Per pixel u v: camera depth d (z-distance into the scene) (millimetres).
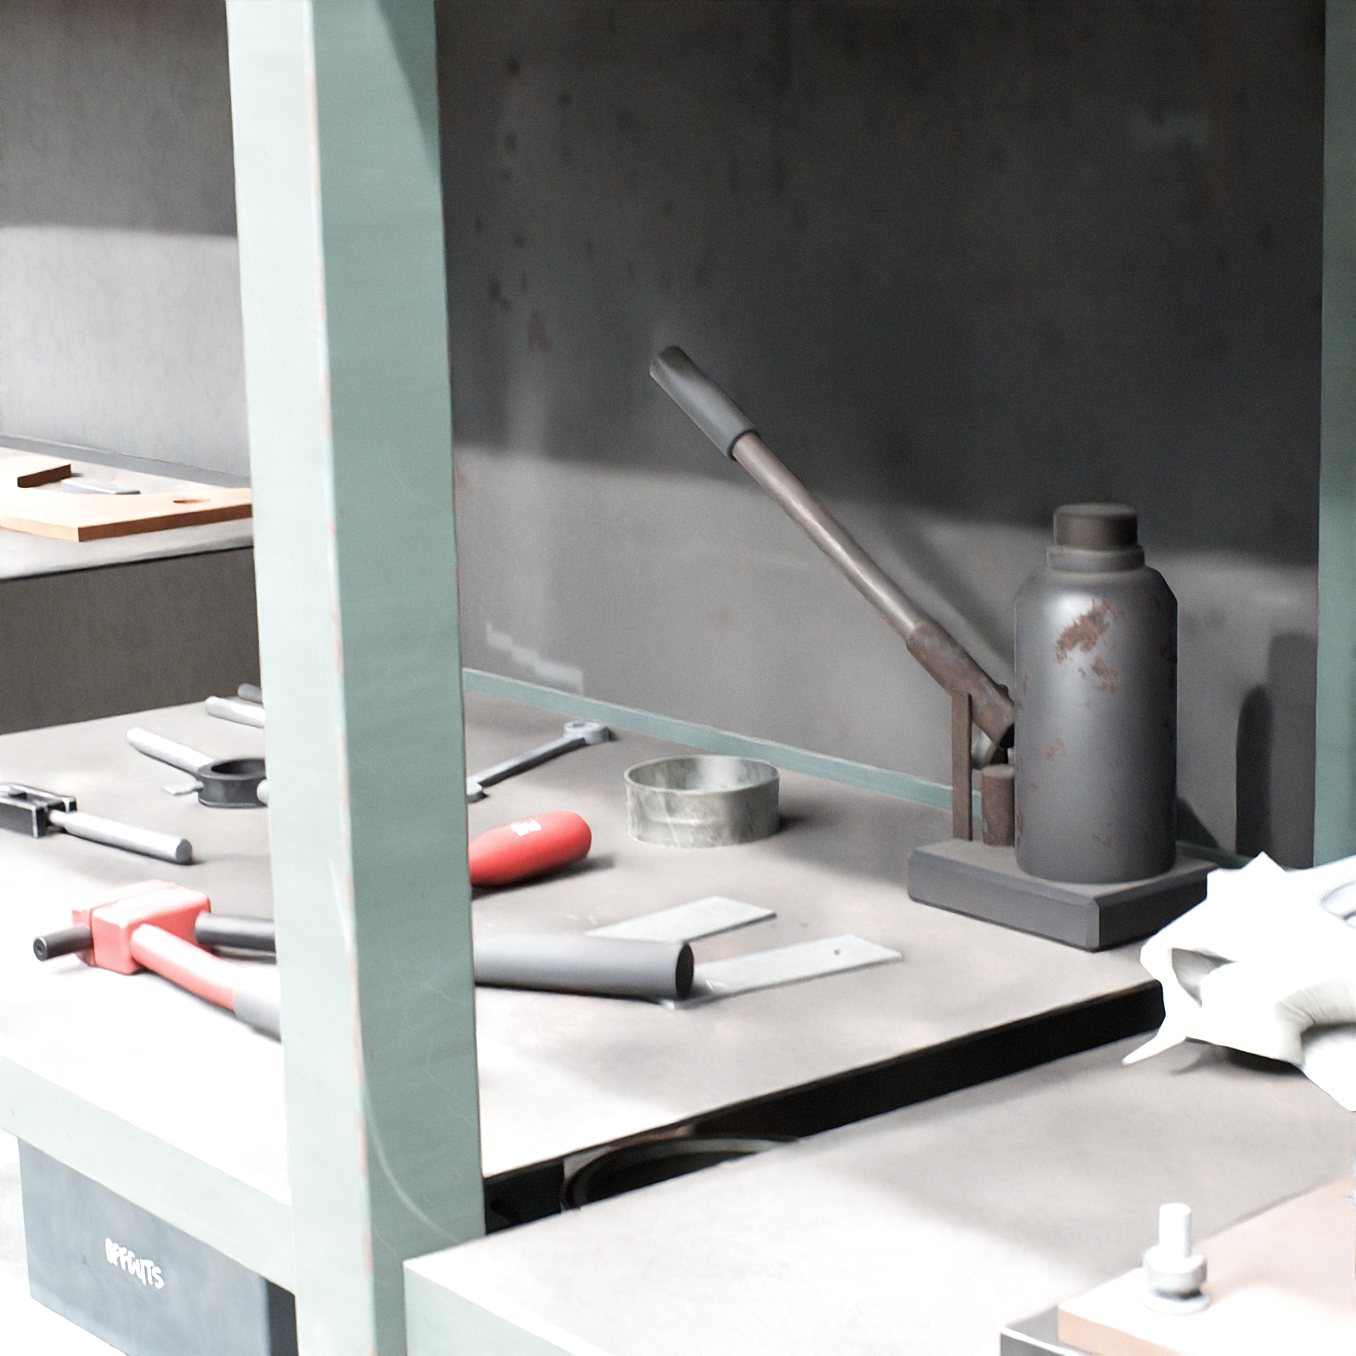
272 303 984
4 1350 1703
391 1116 1024
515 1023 1290
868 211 1672
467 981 1036
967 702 1449
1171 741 1387
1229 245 1475
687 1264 1027
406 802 1010
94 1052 1265
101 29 2648
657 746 1800
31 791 1652
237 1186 1120
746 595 1805
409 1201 1033
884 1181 1098
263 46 967
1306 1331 901
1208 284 1489
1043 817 1386
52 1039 1283
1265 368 1467
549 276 1912
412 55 970
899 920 1427
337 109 956
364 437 980
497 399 1977
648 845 1575
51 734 1876
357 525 983
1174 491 1525
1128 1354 907
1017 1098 1181
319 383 969
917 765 1706
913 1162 1116
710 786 1640
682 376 1593
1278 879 1225
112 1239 1683
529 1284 1014
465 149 1965
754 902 1464
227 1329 1600
